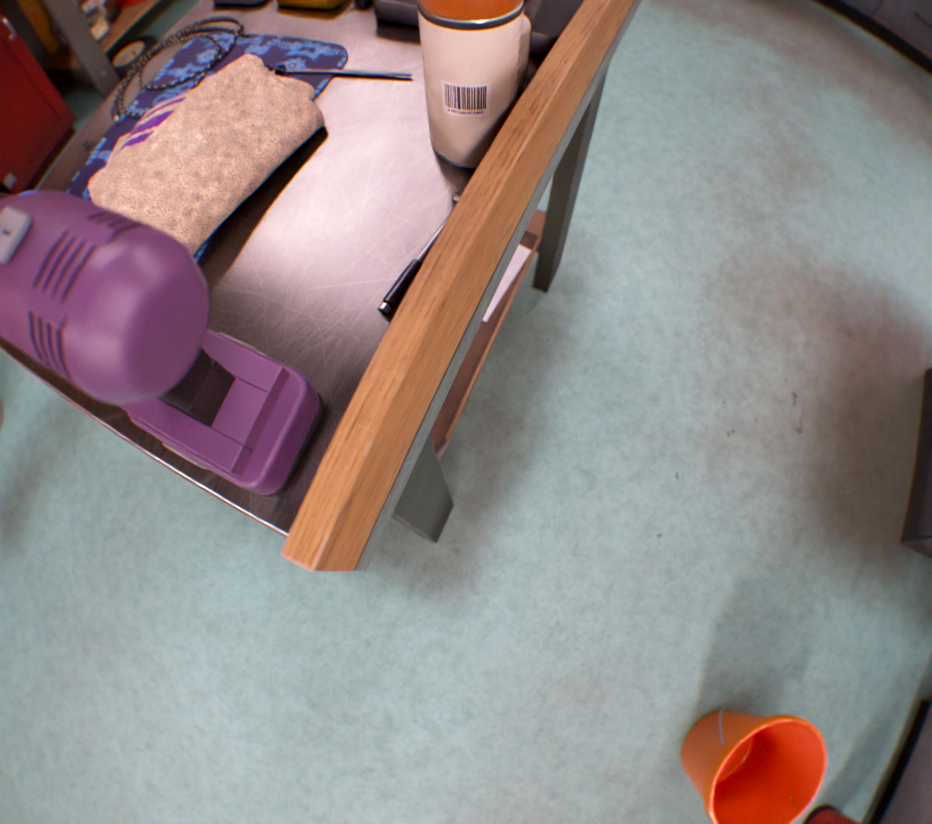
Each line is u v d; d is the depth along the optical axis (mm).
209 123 366
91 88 1576
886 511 1189
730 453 1227
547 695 1092
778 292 1337
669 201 1399
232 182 373
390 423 286
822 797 998
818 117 1532
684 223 1382
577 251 1351
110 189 327
